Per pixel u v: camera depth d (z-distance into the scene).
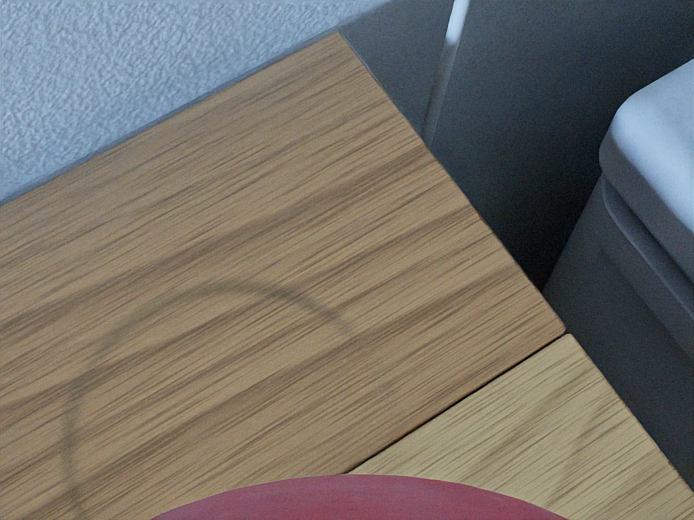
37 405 0.442
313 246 0.473
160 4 0.450
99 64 0.458
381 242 0.475
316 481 0.130
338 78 0.503
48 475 0.432
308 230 0.475
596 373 0.459
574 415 0.452
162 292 0.462
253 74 0.502
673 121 0.539
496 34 0.635
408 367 0.456
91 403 0.443
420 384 0.453
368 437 0.444
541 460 0.445
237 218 0.475
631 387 0.662
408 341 0.460
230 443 0.441
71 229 0.470
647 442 0.450
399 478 0.131
